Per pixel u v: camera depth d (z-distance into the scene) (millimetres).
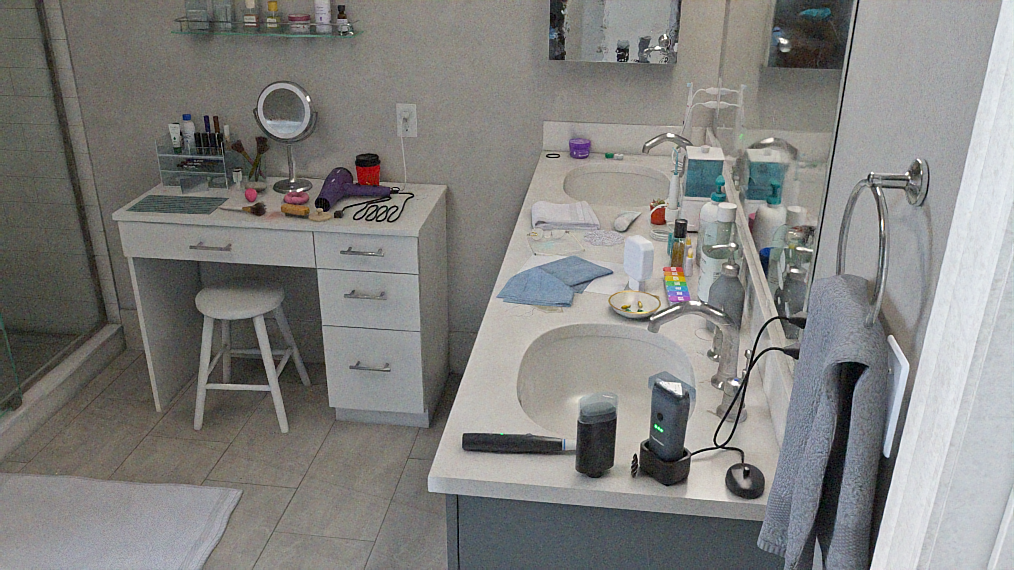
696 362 1645
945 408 752
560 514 1329
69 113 3128
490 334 1741
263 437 2971
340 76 2961
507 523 1349
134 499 2653
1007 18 661
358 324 2827
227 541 2498
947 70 824
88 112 3135
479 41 2853
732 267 1705
